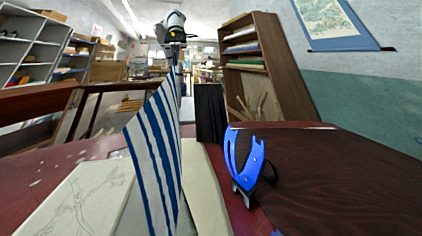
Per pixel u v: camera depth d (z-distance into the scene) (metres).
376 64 0.950
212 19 4.957
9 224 0.316
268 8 1.745
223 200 0.328
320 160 0.488
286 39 1.479
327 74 1.151
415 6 0.862
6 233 0.304
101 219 0.297
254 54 1.879
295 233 0.291
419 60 0.840
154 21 5.343
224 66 2.052
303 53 1.316
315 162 0.475
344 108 1.067
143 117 0.176
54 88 1.159
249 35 1.658
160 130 0.186
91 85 1.577
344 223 0.324
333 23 1.127
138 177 0.151
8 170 0.448
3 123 0.965
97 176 0.386
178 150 0.212
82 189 0.358
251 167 0.382
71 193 0.353
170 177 0.182
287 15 1.493
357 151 0.575
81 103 1.514
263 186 0.366
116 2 3.656
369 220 0.341
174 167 0.193
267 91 1.641
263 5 1.831
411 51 0.859
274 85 1.207
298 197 0.354
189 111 0.809
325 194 0.375
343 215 0.338
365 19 1.000
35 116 1.052
